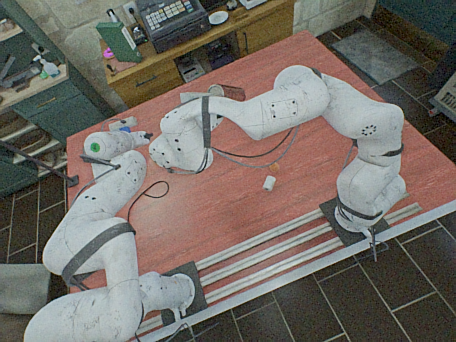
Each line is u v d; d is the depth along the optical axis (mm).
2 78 1810
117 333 345
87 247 371
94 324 345
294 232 936
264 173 1083
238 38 1647
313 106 426
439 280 1407
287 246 890
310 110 431
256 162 1118
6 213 2417
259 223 983
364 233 822
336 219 889
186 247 1005
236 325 1531
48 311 366
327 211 911
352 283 1495
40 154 2511
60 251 375
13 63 1757
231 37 1767
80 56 1902
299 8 2266
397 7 2232
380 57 2267
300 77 442
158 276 667
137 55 1537
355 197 560
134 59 1560
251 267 912
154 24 1494
